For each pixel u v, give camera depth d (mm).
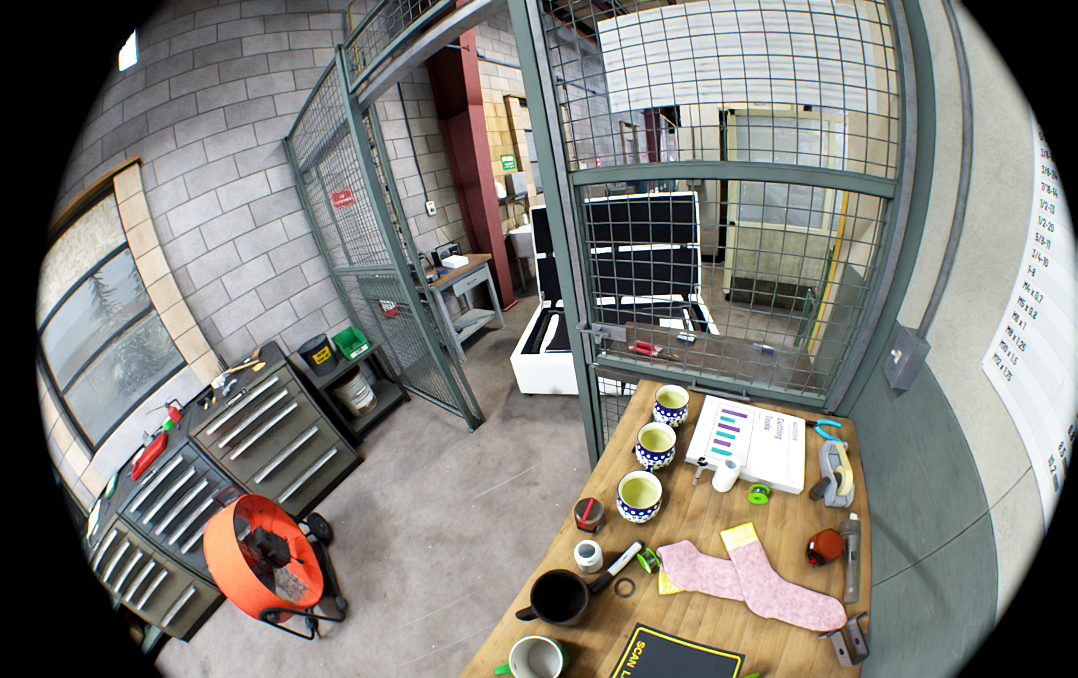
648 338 1046
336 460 1614
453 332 2622
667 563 402
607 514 536
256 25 699
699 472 517
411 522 1399
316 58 1264
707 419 667
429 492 1577
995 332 130
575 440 1799
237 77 824
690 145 3225
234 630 553
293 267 1707
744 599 326
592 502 511
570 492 1490
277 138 1305
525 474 1633
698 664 259
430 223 2767
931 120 183
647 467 541
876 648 134
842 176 356
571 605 385
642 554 430
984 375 147
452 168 2809
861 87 256
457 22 554
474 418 1975
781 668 204
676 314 2169
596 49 4877
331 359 1818
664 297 2408
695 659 268
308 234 1754
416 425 2105
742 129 3351
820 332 926
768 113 1757
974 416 155
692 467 588
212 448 885
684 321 2082
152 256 708
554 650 319
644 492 547
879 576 236
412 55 675
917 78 157
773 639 251
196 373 1076
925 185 257
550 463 1677
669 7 360
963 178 149
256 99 1036
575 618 303
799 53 299
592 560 402
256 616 494
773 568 356
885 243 360
